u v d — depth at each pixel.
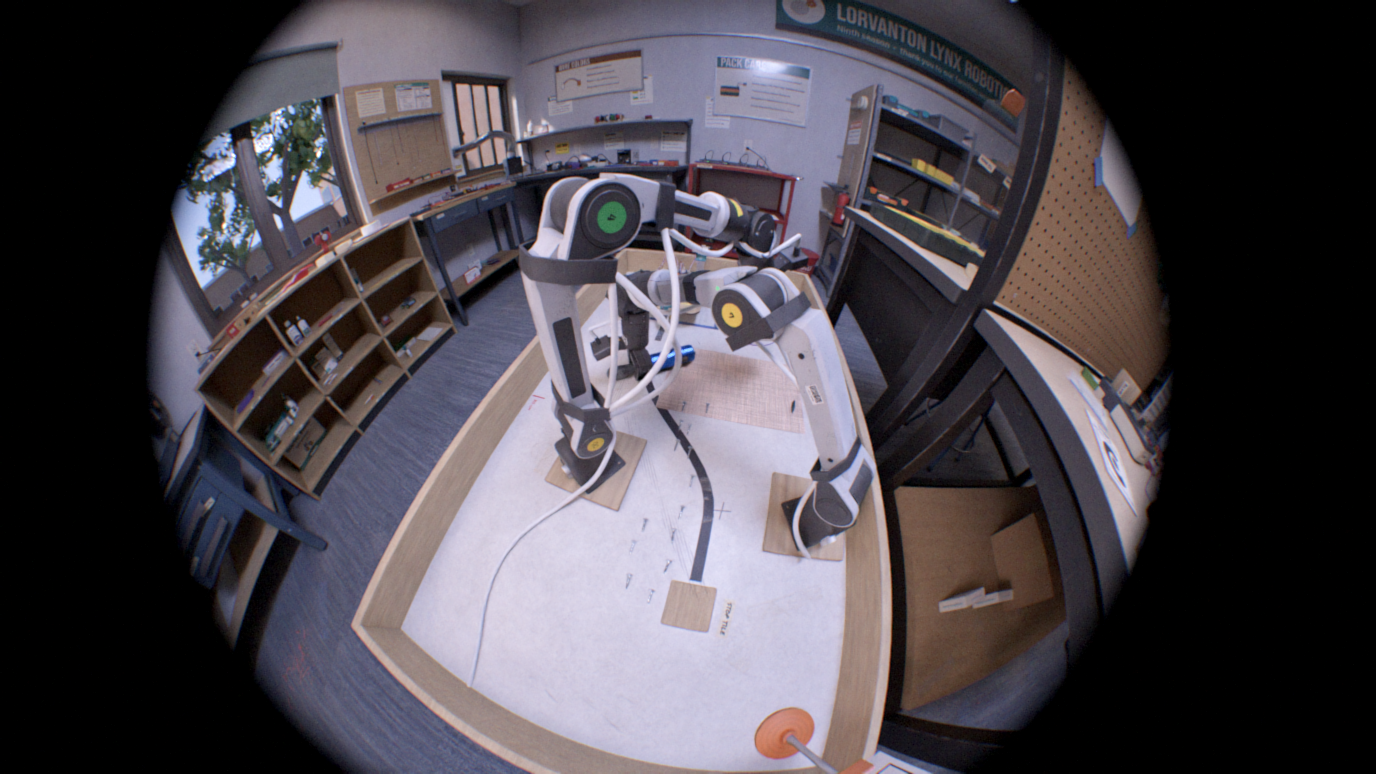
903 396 0.398
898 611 0.258
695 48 1.275
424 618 0.227
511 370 0.523
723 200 0.284
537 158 2.219
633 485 0.451
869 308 0.694
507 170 1.843
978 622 0.153
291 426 0.567
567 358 0.275
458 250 1.794
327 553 0.486
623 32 1.229
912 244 0.418
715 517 0.408
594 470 0.427
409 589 0.243
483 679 0.183
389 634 0.163
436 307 1.533
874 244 0.603
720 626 0.278
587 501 0.426
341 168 0.665
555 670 0.220
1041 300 0.155
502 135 1.516
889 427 0.432
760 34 1.061
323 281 0.777
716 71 1.390
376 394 1.105
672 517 0.410
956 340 0.272
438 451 0.996
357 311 0.997
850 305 0.829
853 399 0.466
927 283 0.385
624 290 0.443
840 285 0.831
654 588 0.325
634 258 1.038
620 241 0.214
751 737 0.140
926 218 1.333
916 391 0.361
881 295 0.626
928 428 0.342
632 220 0.207
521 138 1.876
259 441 0.384
